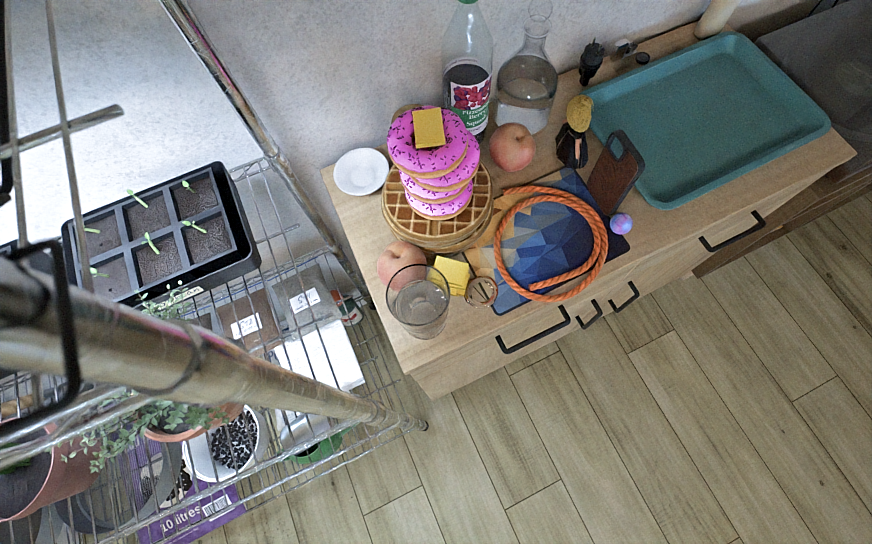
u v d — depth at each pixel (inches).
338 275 48.37
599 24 31.63
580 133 26.78
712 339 55.17
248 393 8.17
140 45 19.32
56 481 16.96
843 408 51.69
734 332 55.44
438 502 48.97
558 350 55.12
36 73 18.41
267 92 24.28
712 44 32.91
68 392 3.71
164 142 24.10
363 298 52.93
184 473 42.53
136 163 24.46
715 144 30.44
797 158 30.04
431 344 25.73
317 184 33.18
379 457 50.88
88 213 22.89
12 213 23.66
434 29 25.62
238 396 7.96
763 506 48.05
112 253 21.60
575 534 47.48
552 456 50.49
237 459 31.66
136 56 19.64
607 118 31.49
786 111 31.39
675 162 29.94
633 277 34.42
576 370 54.13
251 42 21.43
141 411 16.85
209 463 31.17
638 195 29.20
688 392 52.81
